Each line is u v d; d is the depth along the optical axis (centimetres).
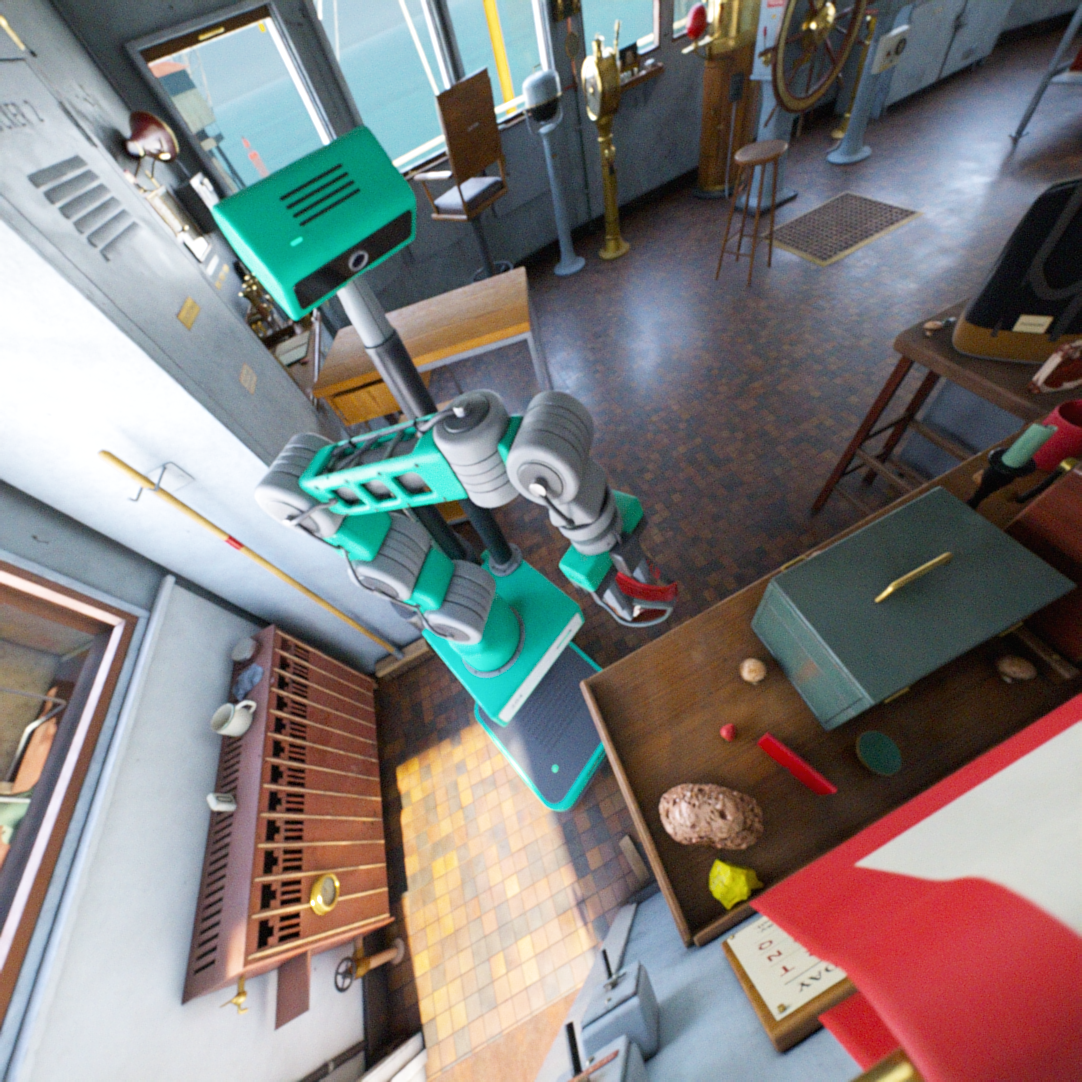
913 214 299.7
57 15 182.1
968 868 12.8
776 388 238.8
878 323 247.5
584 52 333.6
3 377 78.6
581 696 144.3
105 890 79.6
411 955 136.8
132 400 89.2
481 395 35.6
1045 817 13.1
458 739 172.5
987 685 61.8
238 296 240.1
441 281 383.0
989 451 82.4
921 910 11.7
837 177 362.1
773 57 276.1
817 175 373.8
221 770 110.3
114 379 85.6
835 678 55.1
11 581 86.3
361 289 47.4
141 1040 75.9
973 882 11.5
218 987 88.0
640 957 64.7
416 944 138.1
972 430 148.4
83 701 91.8
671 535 201.6
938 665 50.0
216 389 103.5
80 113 169.6
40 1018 64.6
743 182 397.7
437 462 35.9
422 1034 125.6
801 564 61.2
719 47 328.4
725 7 312.9
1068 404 74.0
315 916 106.1
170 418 94.4
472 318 165.9
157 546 113.6
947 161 330.7
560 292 373.0
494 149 277.9
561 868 139.6
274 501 45.7
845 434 208.9
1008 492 70.2
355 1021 119.8
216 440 101.5
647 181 419.1
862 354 236.7
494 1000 125.8
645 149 398.9
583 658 151.9
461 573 69.0
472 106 252.6
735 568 183.8
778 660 69.5
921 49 378.6
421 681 191.7
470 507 77.2
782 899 20.7
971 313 109.5
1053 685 59.8
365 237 40.1
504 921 135.6
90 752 86.1
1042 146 308.5
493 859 145.9
